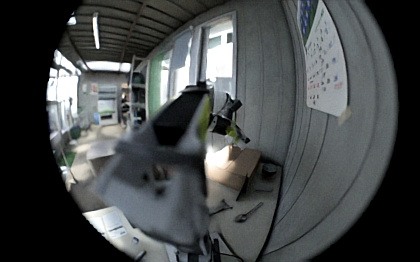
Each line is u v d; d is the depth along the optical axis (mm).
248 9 720
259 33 706
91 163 265
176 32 1357
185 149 65
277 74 680
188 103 156
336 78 110
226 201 386
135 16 719
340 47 75
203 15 1028
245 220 262
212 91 230
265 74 729
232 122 323
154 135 104
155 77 1559
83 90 1586
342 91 93
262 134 769
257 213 293
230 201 386
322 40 134
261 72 740
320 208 61
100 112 2251
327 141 137
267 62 710
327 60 135
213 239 160
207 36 1060
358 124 52
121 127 2840
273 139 722
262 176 574
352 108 69
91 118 2065
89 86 1883
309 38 215
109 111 2658
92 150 360
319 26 123
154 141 103
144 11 727
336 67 104
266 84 732
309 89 297
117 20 593
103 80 2555
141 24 970
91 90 2013
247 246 125
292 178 311
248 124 829
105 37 777
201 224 51
